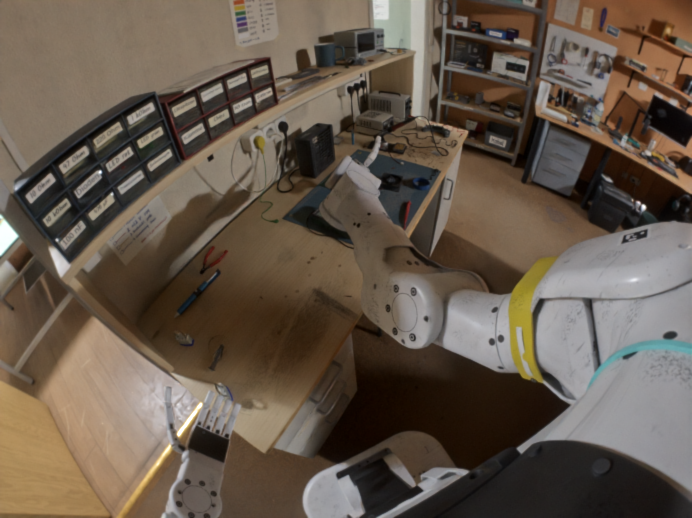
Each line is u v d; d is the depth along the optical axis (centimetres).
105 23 34.0
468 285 35.2
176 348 69.7
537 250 184.4
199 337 72.0
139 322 75.2
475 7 186.1
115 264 65.3
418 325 32.1
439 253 187.2
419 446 83.4
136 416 121.1
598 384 9.1
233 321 75.1
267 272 85.5
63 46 28.9
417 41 196.3
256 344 70.5
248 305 78.3
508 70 210.0
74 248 36.2
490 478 8.3
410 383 134.7
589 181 243.1
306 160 109.3
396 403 128.7
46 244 43.2
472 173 248.0
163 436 115.7
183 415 124.6
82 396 124.0
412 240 172.8
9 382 119.2
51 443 87.6
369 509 41.6
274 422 57.7
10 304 174.9
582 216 207.7
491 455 105.9
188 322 75.1
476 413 120.8
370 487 55.5
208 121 57.4
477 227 201.5
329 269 85.0
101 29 34.1
